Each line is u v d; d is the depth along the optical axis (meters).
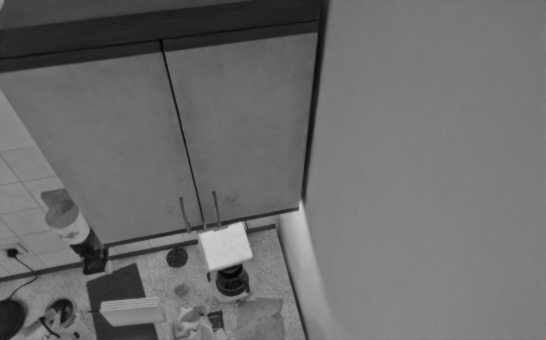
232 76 0.810
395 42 0.535
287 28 0.753
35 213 1.470
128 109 0.815
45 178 1.348
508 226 0.384
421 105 0.498
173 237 1.800
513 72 0.345
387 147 0.614
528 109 0.336
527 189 0.353
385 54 0.568
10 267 1.695
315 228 1.182
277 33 0.756
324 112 0.899
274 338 1.594
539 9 0.309
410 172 0.556
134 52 0.720
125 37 0.695
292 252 1.669
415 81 0.503
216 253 1.477
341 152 0.831
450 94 0.437
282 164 1.063
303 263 1.467
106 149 0.884
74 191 0.963
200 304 1.685
